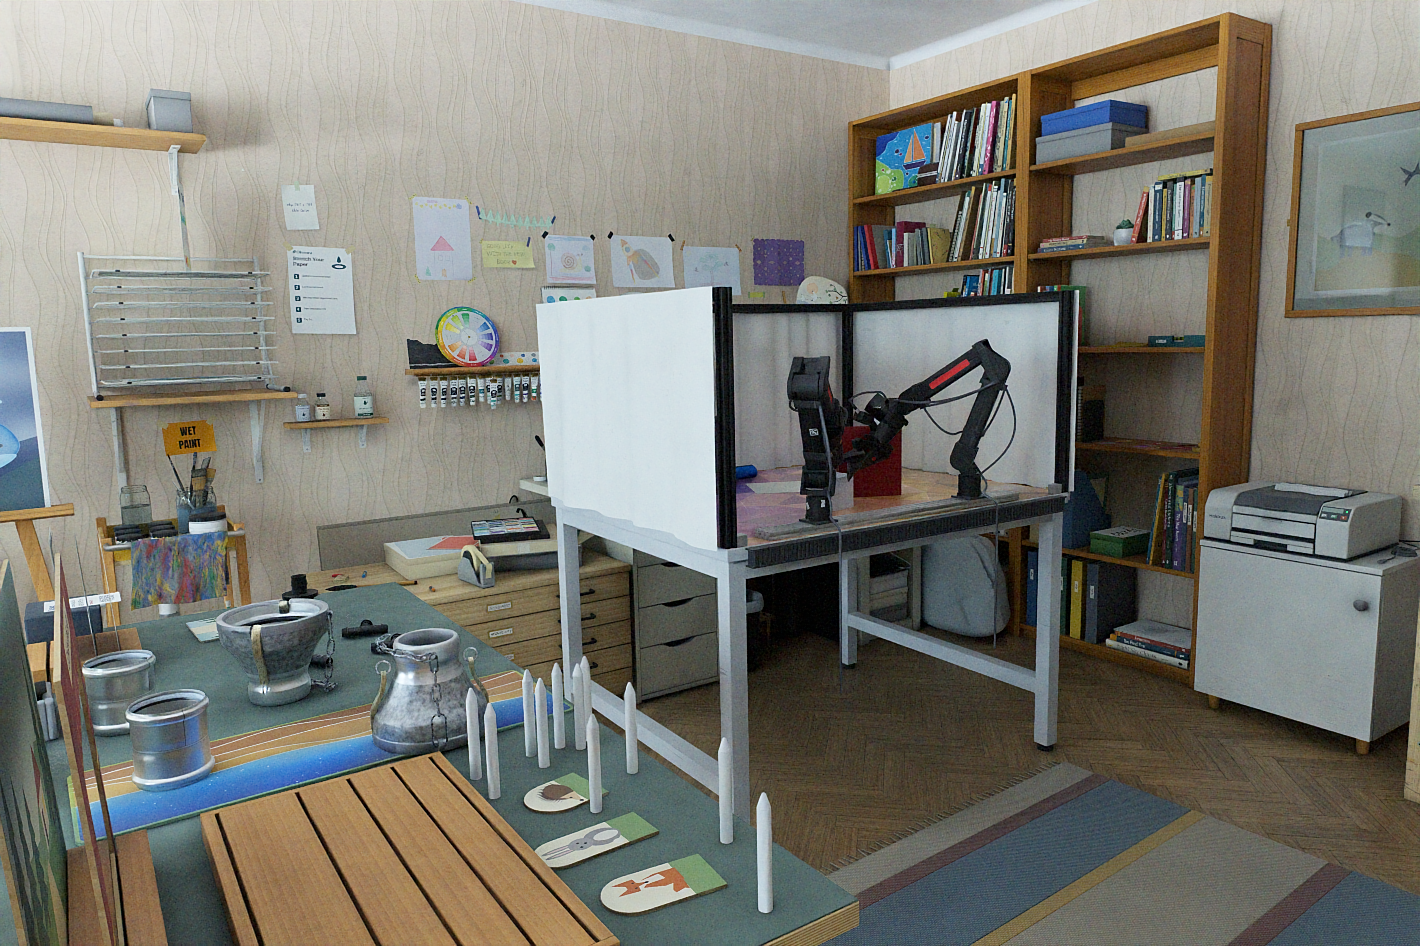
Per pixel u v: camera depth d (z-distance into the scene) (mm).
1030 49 4047
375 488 3521
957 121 4078
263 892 876
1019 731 3086
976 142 3986
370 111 3382
